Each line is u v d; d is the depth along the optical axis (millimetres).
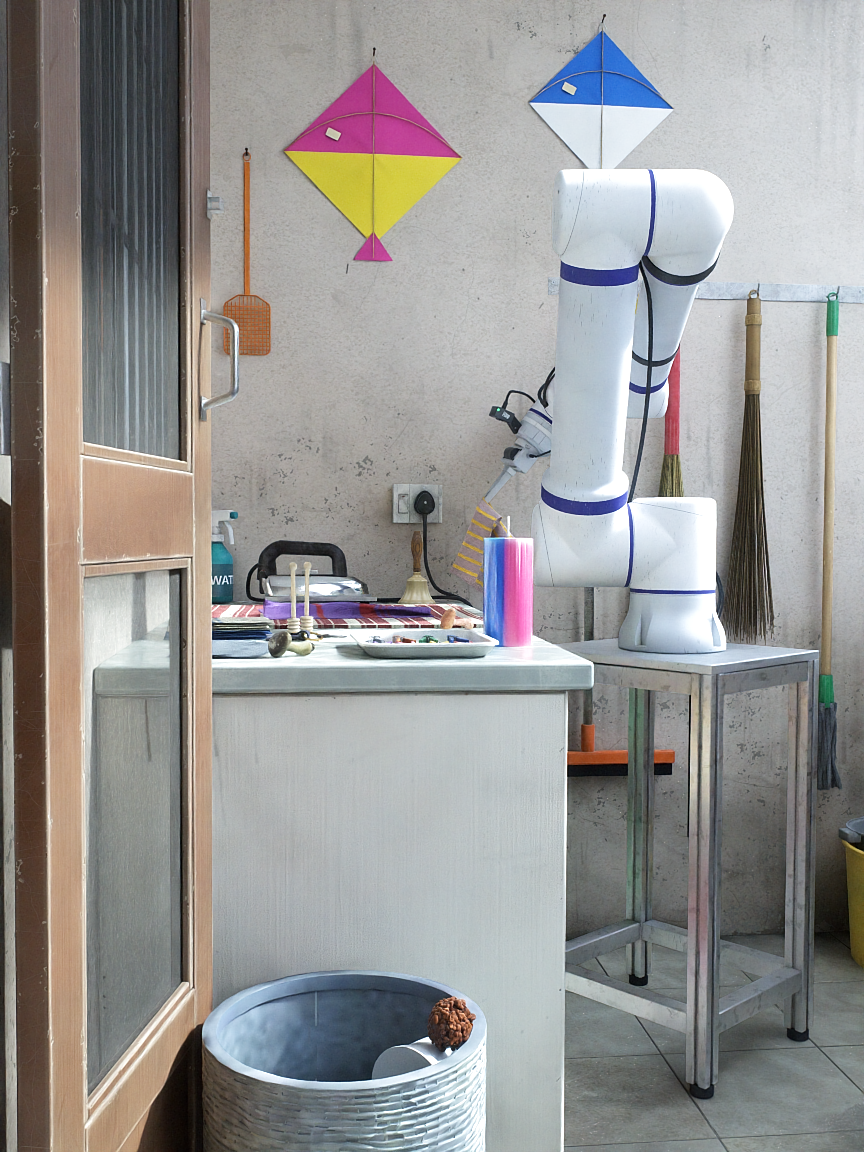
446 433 2666
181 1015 1231
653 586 2149
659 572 2141
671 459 2676
